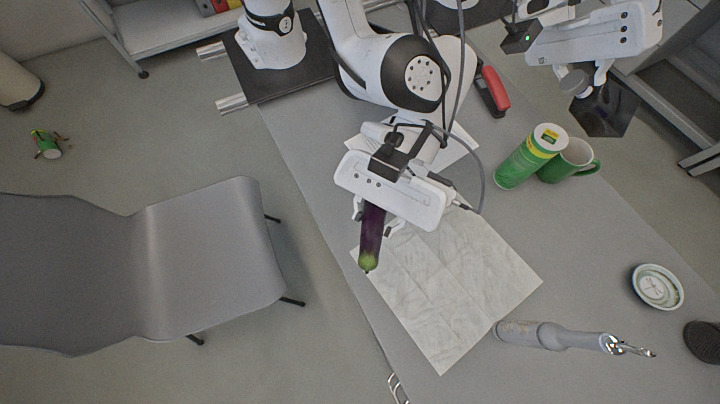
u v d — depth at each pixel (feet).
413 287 2.040
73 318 2.242
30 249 2.170
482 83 2.698
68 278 2.345
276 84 2.559
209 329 4.135
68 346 2.103
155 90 5.727
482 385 1.826
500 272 2.083
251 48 2.545
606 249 2.155
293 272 4.441
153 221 3.121
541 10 1.515
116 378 3.910
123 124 5.422
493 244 2.159
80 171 5.052
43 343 1.970
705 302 2.024
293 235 4.655
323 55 2.691
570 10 1.470
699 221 4.797
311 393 3.856
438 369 1.854
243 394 3.847
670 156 5.250
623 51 1.409
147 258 2.990
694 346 1.881
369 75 1.242
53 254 2.304
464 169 2.394
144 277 2.906
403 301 2.006
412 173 2.373
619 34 1.392
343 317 4.209
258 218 3.201
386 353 1.888
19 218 2.152
